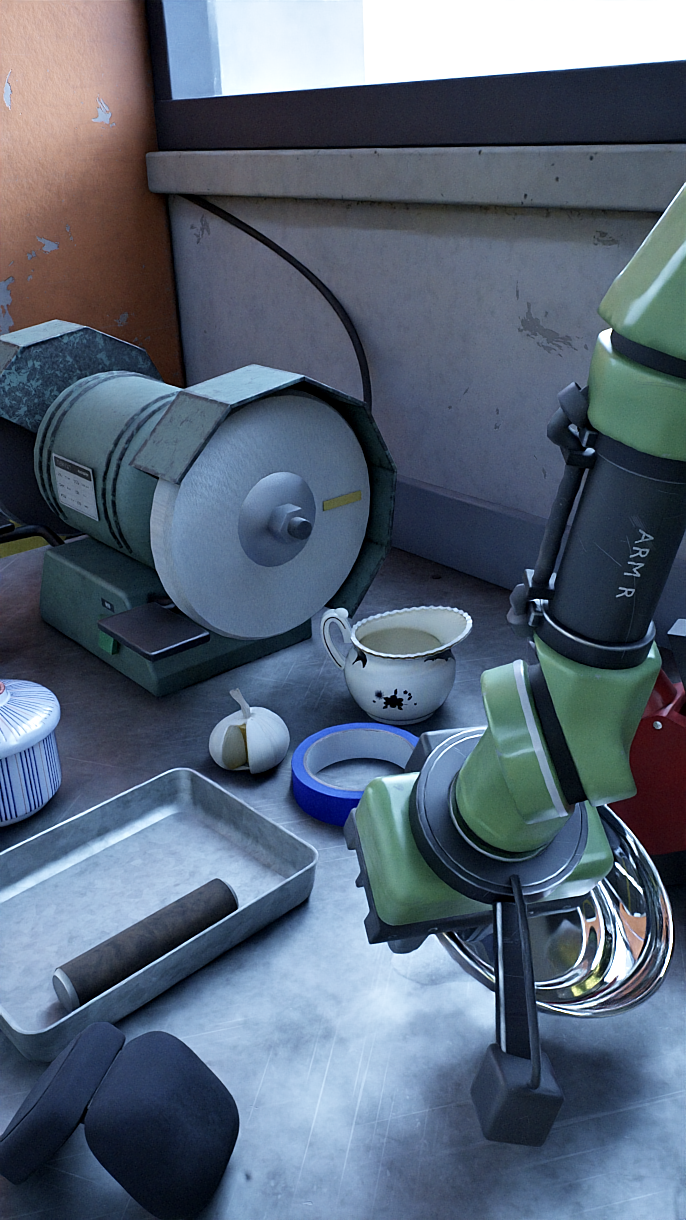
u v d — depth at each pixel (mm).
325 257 1218
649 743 606
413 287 1124
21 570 1159
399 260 1129
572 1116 501
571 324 983
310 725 837
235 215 1324
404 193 1047
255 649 940
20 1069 537
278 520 799
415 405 1175
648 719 601
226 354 1429
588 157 878
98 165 1343
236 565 806
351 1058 537
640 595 312
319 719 845
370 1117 504
